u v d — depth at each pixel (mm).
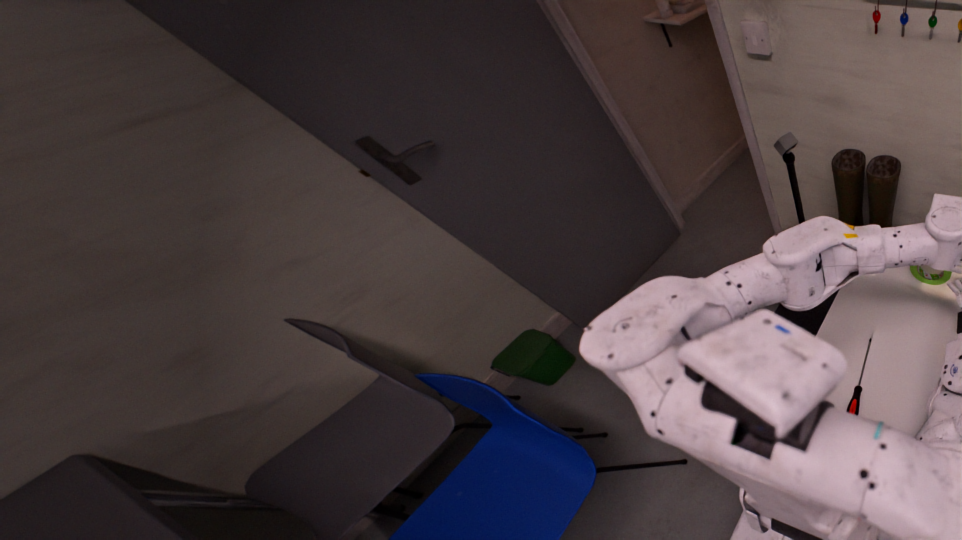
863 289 1017
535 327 1752
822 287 602
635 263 2026
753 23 1069
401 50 1034
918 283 1027
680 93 2181
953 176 1279
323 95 934
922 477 346
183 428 959
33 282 755
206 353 960
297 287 1068
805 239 545
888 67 1061
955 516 334
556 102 1439
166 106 830
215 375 982
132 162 812
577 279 1727
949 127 1142
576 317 1777
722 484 1425
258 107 934
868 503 327
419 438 1110
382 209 1183
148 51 797
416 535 944
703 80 2323
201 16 768
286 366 1089
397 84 1044
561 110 1463
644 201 1968
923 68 1031
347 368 1207
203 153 884
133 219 830
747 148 2930
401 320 1299
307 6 879
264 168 966
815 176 1508
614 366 388
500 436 1091
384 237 1204
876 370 865
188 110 854
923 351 894
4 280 731
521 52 1291
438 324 1400
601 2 1631
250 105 924
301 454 1074
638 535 1326
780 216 1806
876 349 899
